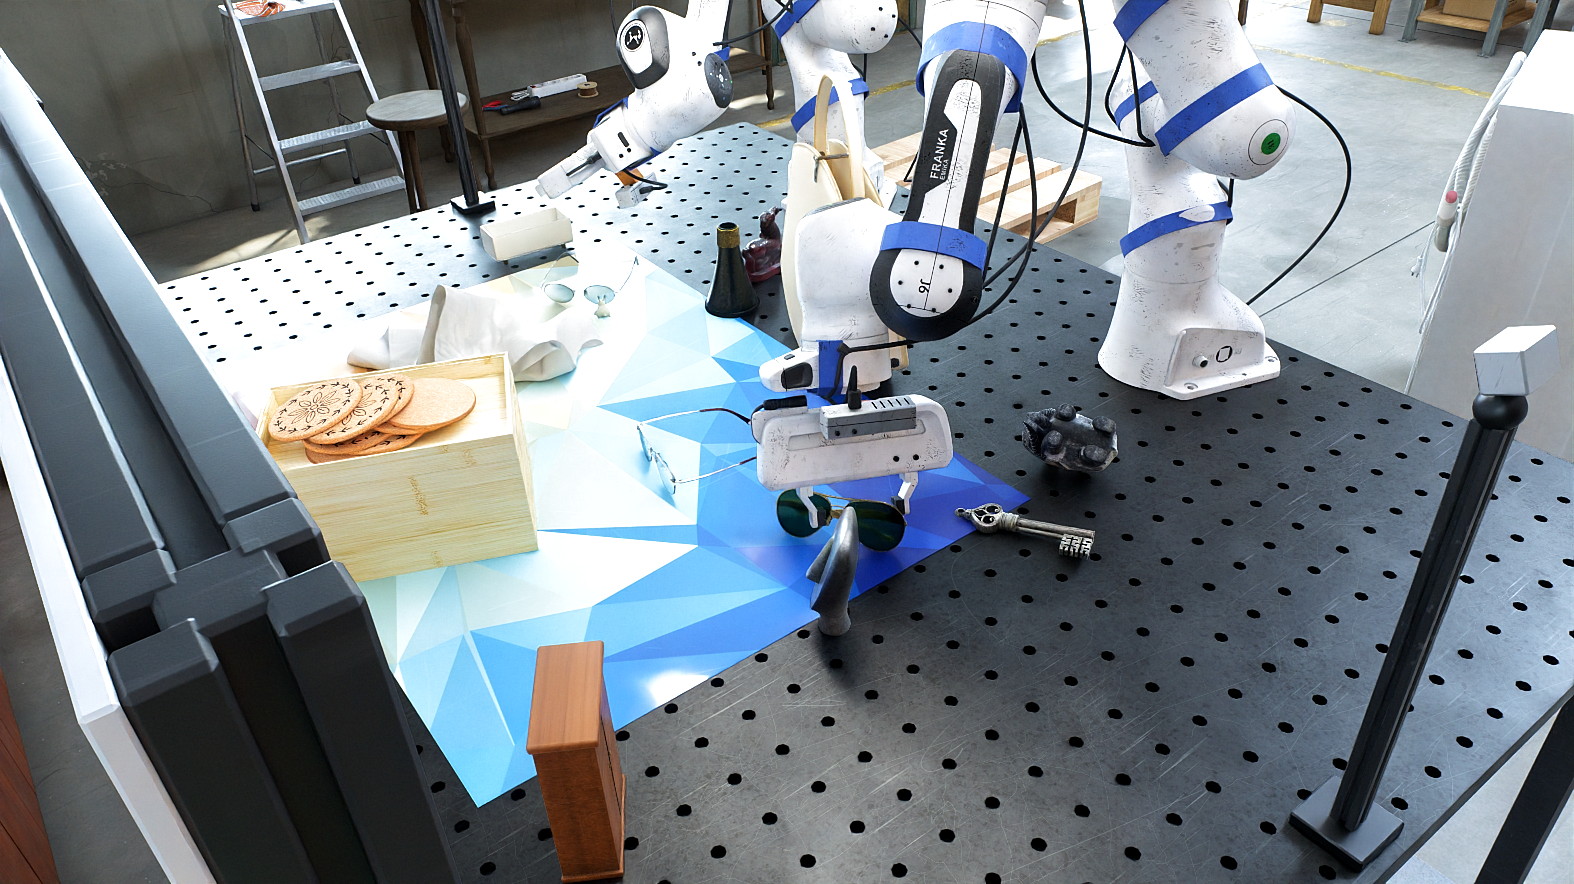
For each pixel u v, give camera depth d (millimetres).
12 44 3734
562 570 1174
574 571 1171
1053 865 863
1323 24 5870
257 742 208
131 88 3995
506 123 4409
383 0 4388
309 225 4209
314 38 4294
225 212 4351
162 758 188
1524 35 5553
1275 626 1064
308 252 1877
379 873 230
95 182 4050
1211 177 1341
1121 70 1328
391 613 1130
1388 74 5141
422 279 1772
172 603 199
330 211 4315
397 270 1804
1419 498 1214
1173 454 1300
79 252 328
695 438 1367
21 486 230
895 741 969
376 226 1957
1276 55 5458
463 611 1128
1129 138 1325
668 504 1260
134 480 233
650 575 1161
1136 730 968
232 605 198
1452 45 5468
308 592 199
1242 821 888
